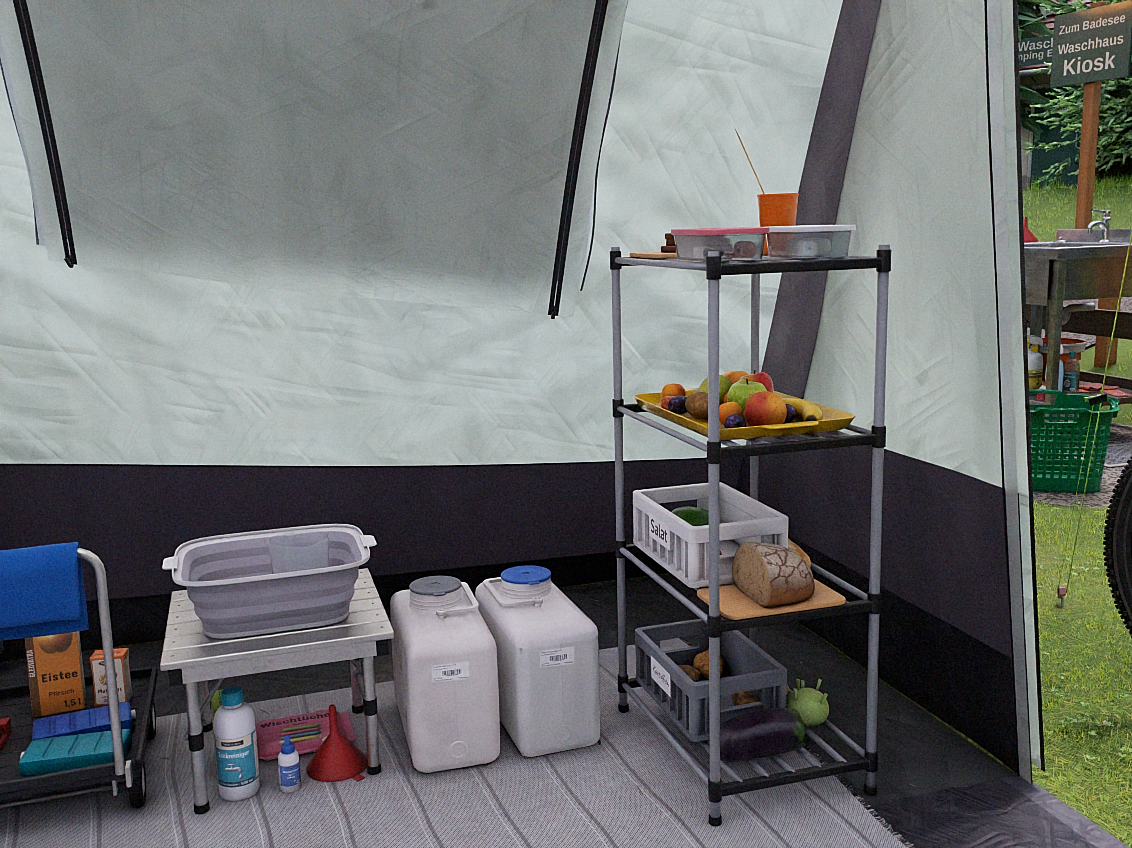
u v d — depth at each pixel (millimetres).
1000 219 1766
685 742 2140
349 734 2191
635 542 2186
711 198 2348
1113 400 4045
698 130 2238
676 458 2837
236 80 2053
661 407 2107
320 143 2149
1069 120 11032
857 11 2043
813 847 1780
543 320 2504
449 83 2062
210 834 1867
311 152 2162
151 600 2714
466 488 2764
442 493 2757
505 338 2527
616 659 2549
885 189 2066
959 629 2092
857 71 2077
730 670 2240
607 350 2581
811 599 1860
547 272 2384
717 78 2162
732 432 1778
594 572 3064
